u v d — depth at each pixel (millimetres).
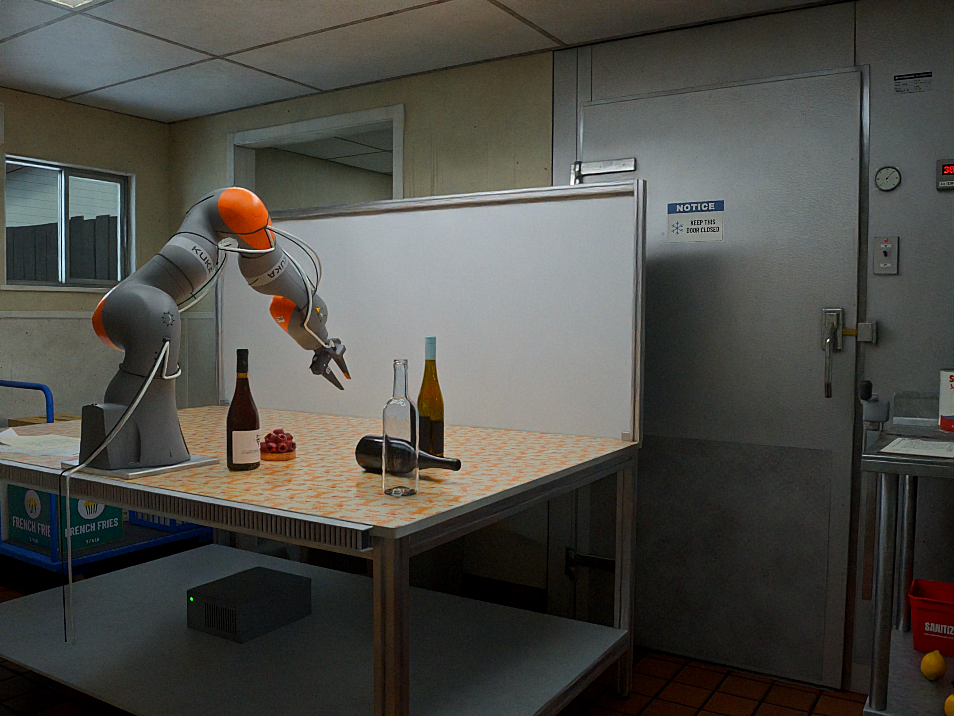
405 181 3562
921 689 2076
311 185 5326
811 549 2693
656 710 2556
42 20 2807
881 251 2562
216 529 3557
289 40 3058
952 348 2476
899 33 2514
